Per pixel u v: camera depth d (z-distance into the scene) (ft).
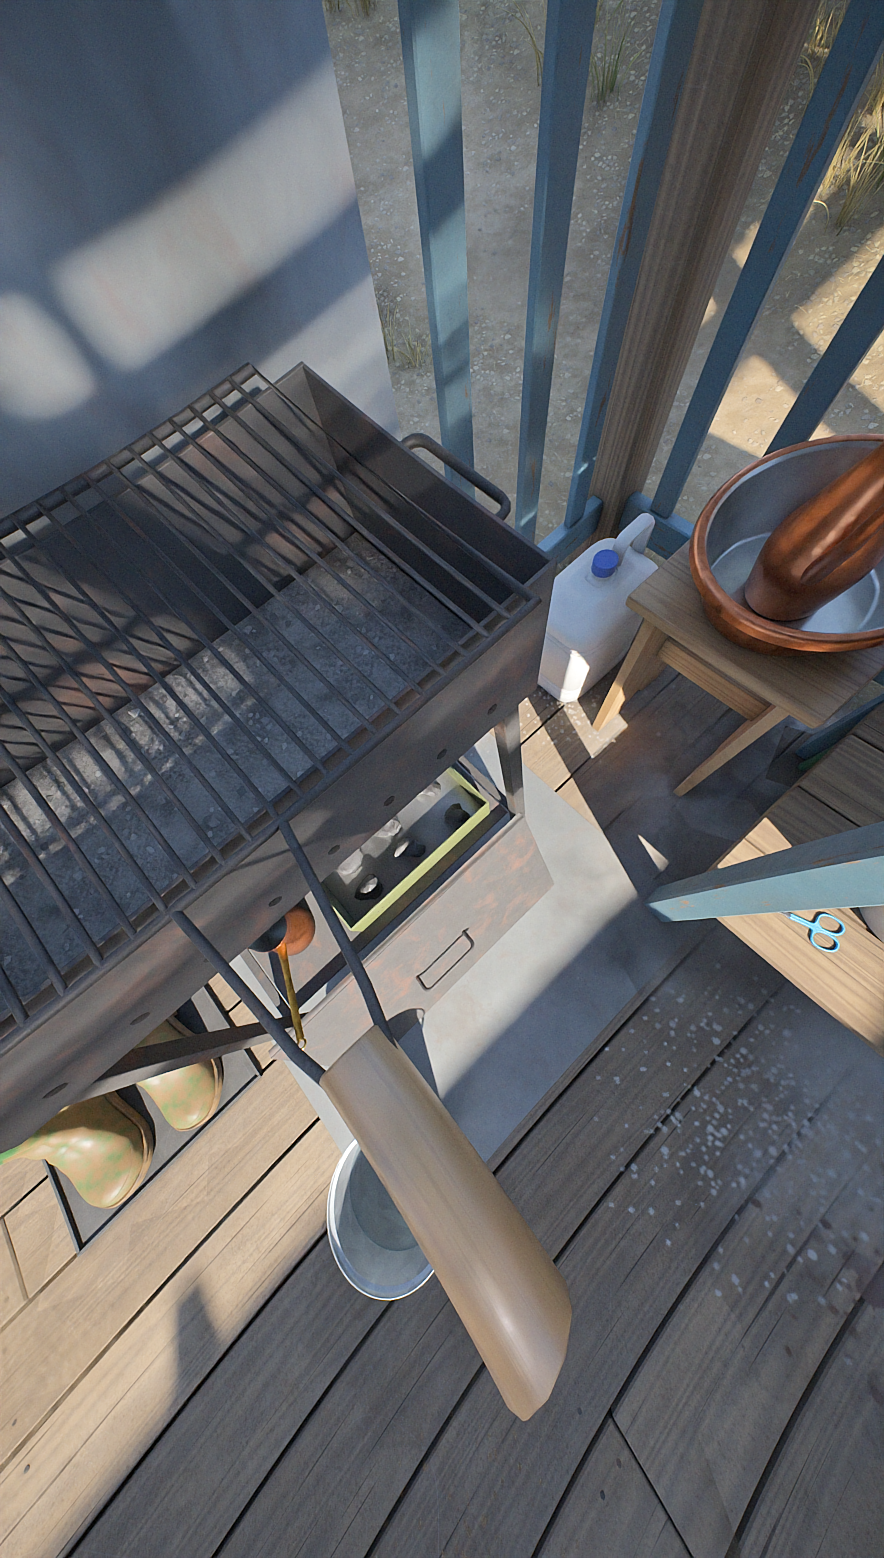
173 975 0.986
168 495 1.091
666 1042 2.730
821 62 5.116
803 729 3.239
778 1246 2.443
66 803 1.265
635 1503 2.279
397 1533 2.327
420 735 0.989
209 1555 2.386
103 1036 0.969
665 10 1.696
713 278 2.348
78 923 0.722
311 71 1.101
